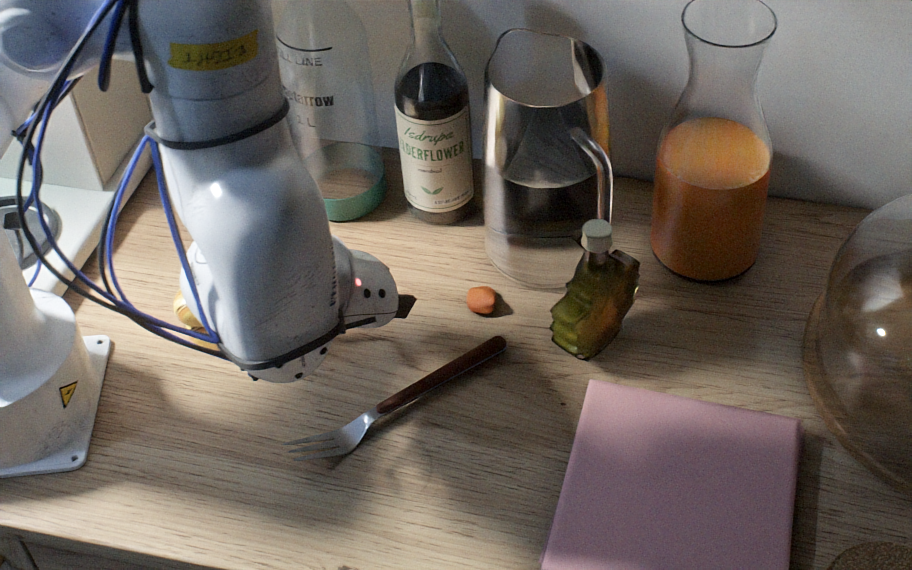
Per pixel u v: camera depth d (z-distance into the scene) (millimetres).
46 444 886
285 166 719
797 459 862
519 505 857
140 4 639
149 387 947
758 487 845
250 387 945
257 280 710
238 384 947
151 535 844
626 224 1080
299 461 890
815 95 1027
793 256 1045
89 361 924
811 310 976
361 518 851
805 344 948
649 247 1057
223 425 917
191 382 950
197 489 873
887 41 977
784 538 813
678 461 863
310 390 941
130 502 866
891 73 996
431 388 927
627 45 1037
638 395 910
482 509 855
